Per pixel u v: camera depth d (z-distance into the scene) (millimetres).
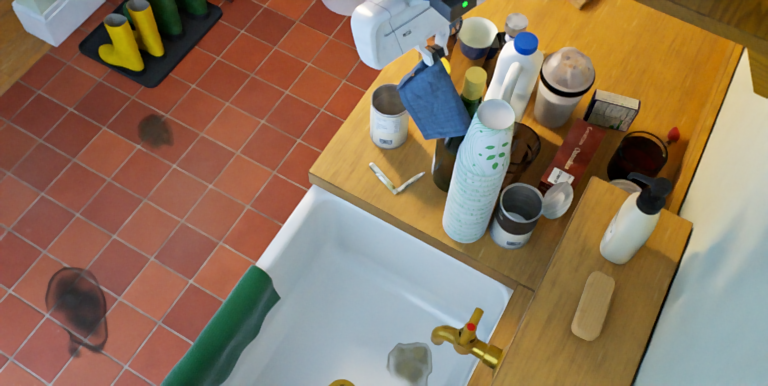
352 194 1277
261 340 1386
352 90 2540
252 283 1226
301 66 2589
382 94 1289
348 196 1288
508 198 1212
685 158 1286
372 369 1385
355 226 1378
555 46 1463
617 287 972
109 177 2337
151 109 2476
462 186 1082
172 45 2617
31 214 2262
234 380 1347
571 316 950
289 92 2529
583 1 1503
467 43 1443
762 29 803
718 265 799
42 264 2178
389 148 1323
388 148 1323
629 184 1178
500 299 1265
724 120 1218
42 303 2116
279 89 2534
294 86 2542
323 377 1375
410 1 882
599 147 1340
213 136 2426
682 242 1009
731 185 929
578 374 911
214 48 2620
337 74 2574
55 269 2171
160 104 2488
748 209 791
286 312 1429
